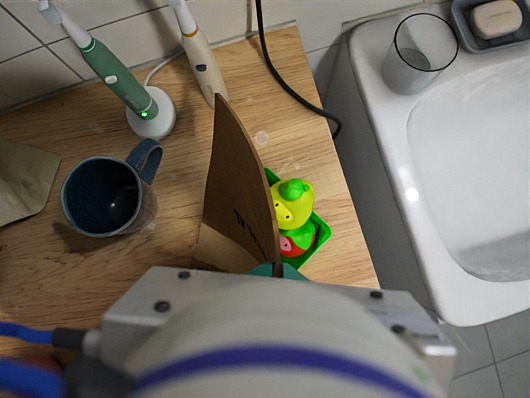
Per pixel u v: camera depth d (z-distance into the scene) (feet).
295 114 1.676
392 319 0.540
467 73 1.811
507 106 2.213
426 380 0.273
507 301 1.648
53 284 1.621
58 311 1.604
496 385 4.185
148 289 0.569
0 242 1.658
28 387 0.224
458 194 2.156
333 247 1.588
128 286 1.605
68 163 1.693
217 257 1.567
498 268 1.937
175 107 1.706
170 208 1.643
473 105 2.185
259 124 1.677
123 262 1.620
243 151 1.109
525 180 2.165
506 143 2.200
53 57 1.509
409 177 1.745
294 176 1.637
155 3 1.388
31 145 1.714
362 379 0.224
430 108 2.049
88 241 1.640
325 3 1.675
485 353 4.245
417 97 1.800
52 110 1.733
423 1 1.855
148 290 0.566
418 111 1.977
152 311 0.502
